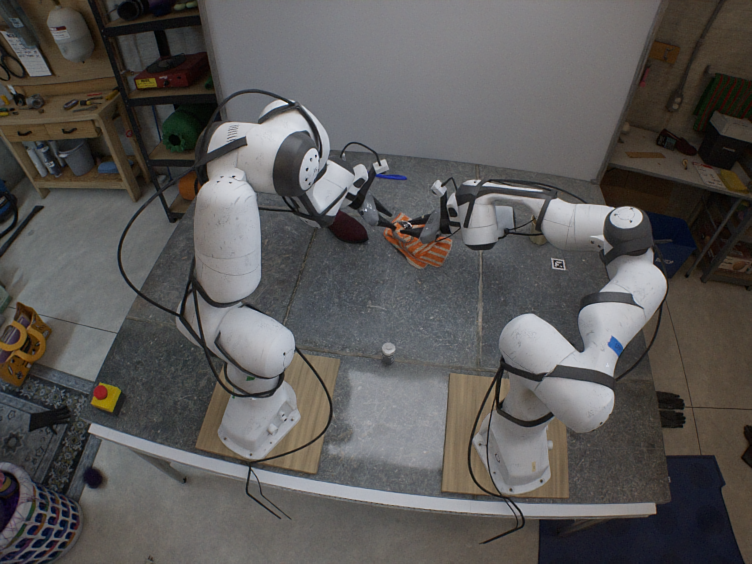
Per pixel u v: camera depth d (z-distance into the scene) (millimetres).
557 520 1499
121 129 2552
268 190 657
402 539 1480
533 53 1305
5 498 1140
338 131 1683
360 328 1207
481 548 1452
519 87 1418
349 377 1111
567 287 1312
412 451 988
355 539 1478
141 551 1371
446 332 1202
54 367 1869
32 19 1897
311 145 640
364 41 1367
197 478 1595
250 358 716
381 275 1329
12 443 1589
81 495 1482
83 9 1835
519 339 738
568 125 1499
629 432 1003
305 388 1073
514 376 766
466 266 1358
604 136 1500
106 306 2131
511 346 748
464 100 1500
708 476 1560
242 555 1411
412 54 1386
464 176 1656
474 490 915
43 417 1678
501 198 1004
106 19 1885
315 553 1437
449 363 1141
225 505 1534
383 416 1044
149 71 1851
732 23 1514
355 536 1485
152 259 2353
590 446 985
